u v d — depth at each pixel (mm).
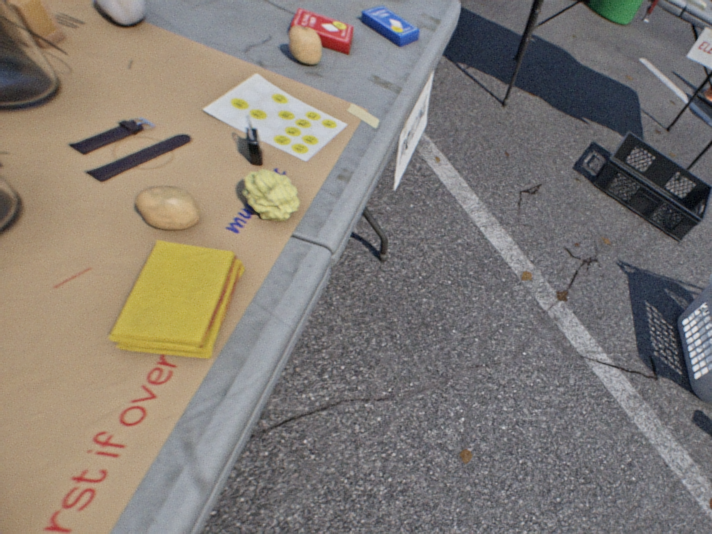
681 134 2770
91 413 307
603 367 1467
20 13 431
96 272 359
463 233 1573
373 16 710
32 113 416
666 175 2204
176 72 512
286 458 980
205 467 315
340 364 1143
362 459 1036
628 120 2597
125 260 373
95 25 506
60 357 318
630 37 3449
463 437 1156
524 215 1754
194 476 309
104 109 448
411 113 690
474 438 1166
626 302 1691
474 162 1825
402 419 1123
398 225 1480
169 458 310
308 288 425
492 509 1083
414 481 1052
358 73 642
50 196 379
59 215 373
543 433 1249
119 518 283
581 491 1195
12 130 400
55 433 294
